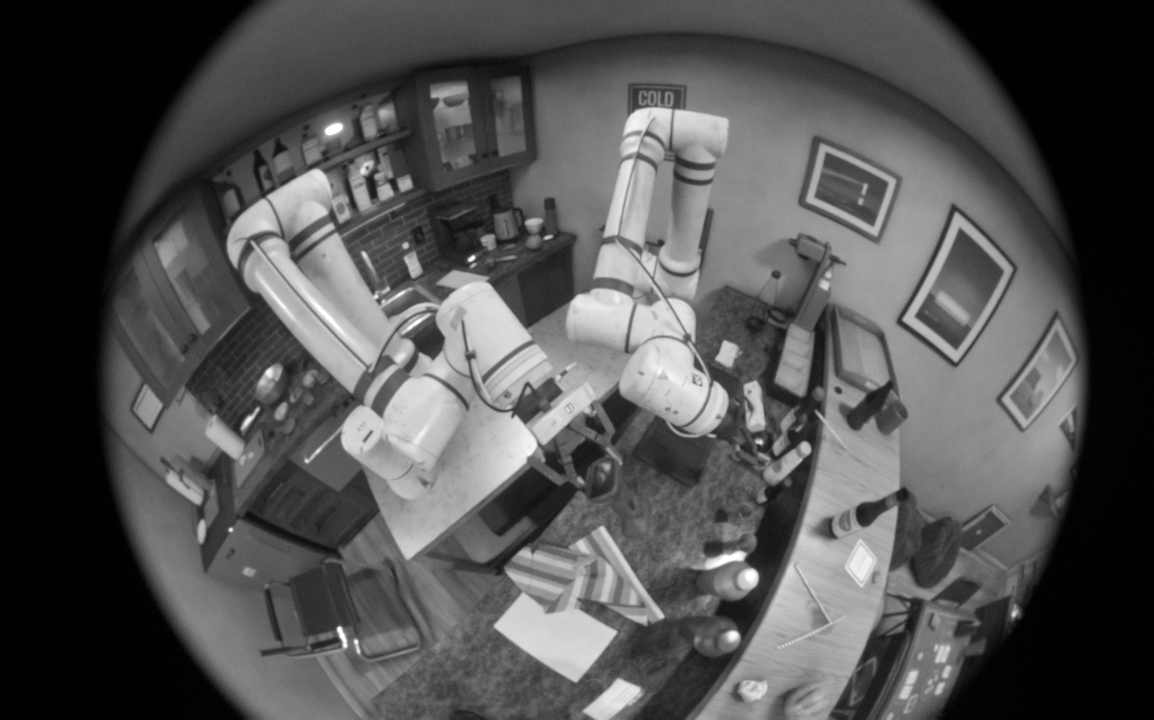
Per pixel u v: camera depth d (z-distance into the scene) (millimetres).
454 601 1095
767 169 886
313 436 861
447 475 778
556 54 945
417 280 1500
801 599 357
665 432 823
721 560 569
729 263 1300
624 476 745
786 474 638
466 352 347
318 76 307
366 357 345
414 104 803
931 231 499
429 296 1362
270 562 590
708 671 368
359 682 534
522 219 1750
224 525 383
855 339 871
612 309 525
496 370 353
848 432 614
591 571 570
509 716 289
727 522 636
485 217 1813
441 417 385
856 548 395
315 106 518
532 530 1243
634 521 393
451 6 289
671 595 522
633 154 541
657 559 588
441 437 384
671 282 1037
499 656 411
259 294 659
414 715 225
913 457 996
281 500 730
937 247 500
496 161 1333
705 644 320
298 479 822
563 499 1356
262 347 840
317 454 857
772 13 257
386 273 1401
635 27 617
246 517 521
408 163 1135
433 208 1453
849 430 618
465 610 1068
